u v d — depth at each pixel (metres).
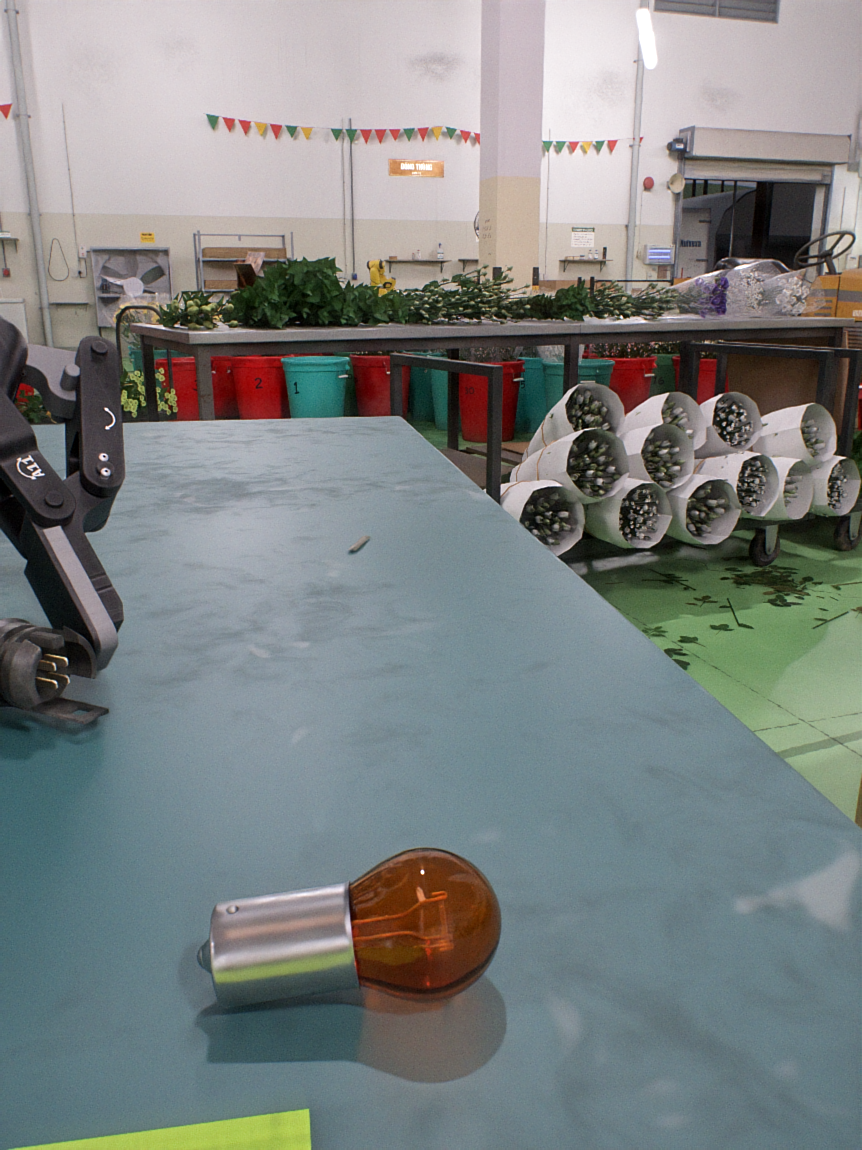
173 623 0.317
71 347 13.576
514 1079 0.132
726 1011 0.145
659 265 16.151
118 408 0.287
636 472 2.570
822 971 0.153
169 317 3.119
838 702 2.101
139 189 13.305
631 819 0.198
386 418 0.836
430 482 0.551
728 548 3.368
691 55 15.330
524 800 0.205
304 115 13.728
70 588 0.249
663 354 6.242
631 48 14.987
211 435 0.740
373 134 14.101
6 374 0.276
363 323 3.411
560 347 5.554
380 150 14.195
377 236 14.522
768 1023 0.142
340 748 0.229
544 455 2.545
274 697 0.258
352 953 0.139
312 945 0.139
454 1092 0.130
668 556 3.269
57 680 0.242
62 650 0.248
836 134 16.549
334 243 14.347
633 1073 0.133
